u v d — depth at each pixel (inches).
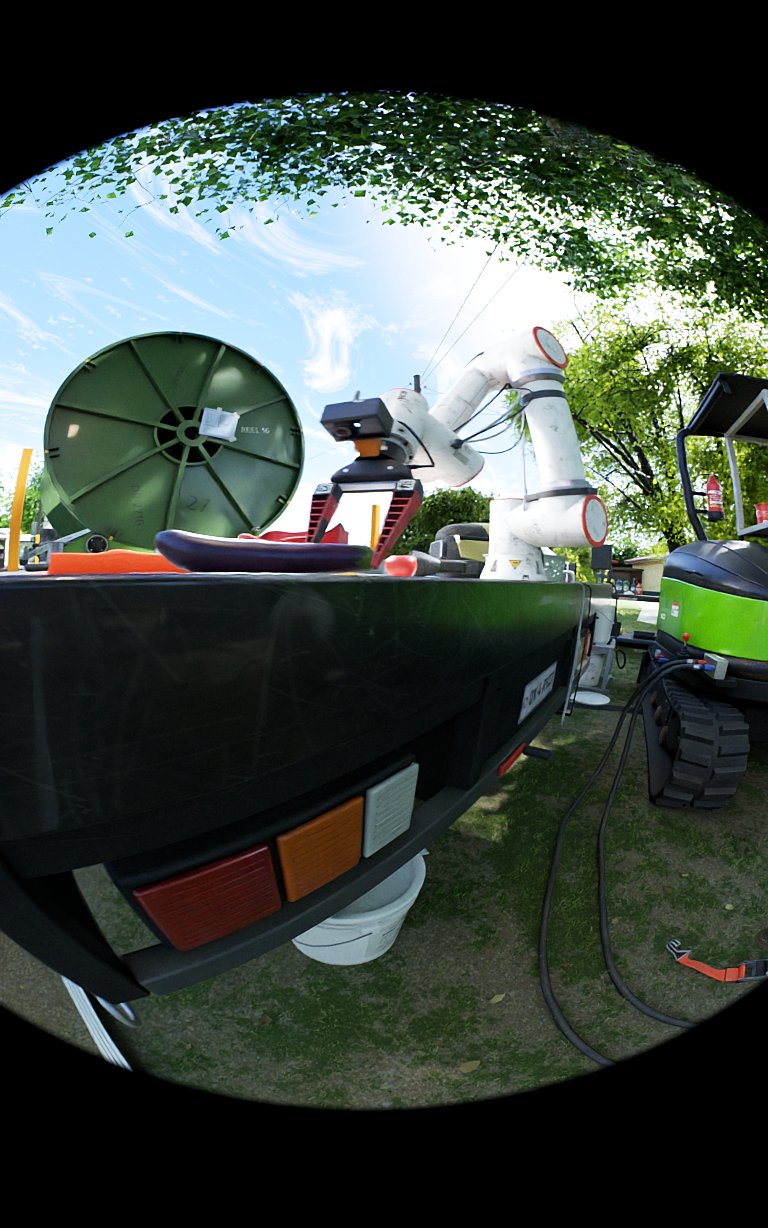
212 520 109.37
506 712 29.47
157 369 82.98
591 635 68.51
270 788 10.53
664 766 46.15
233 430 106.33
